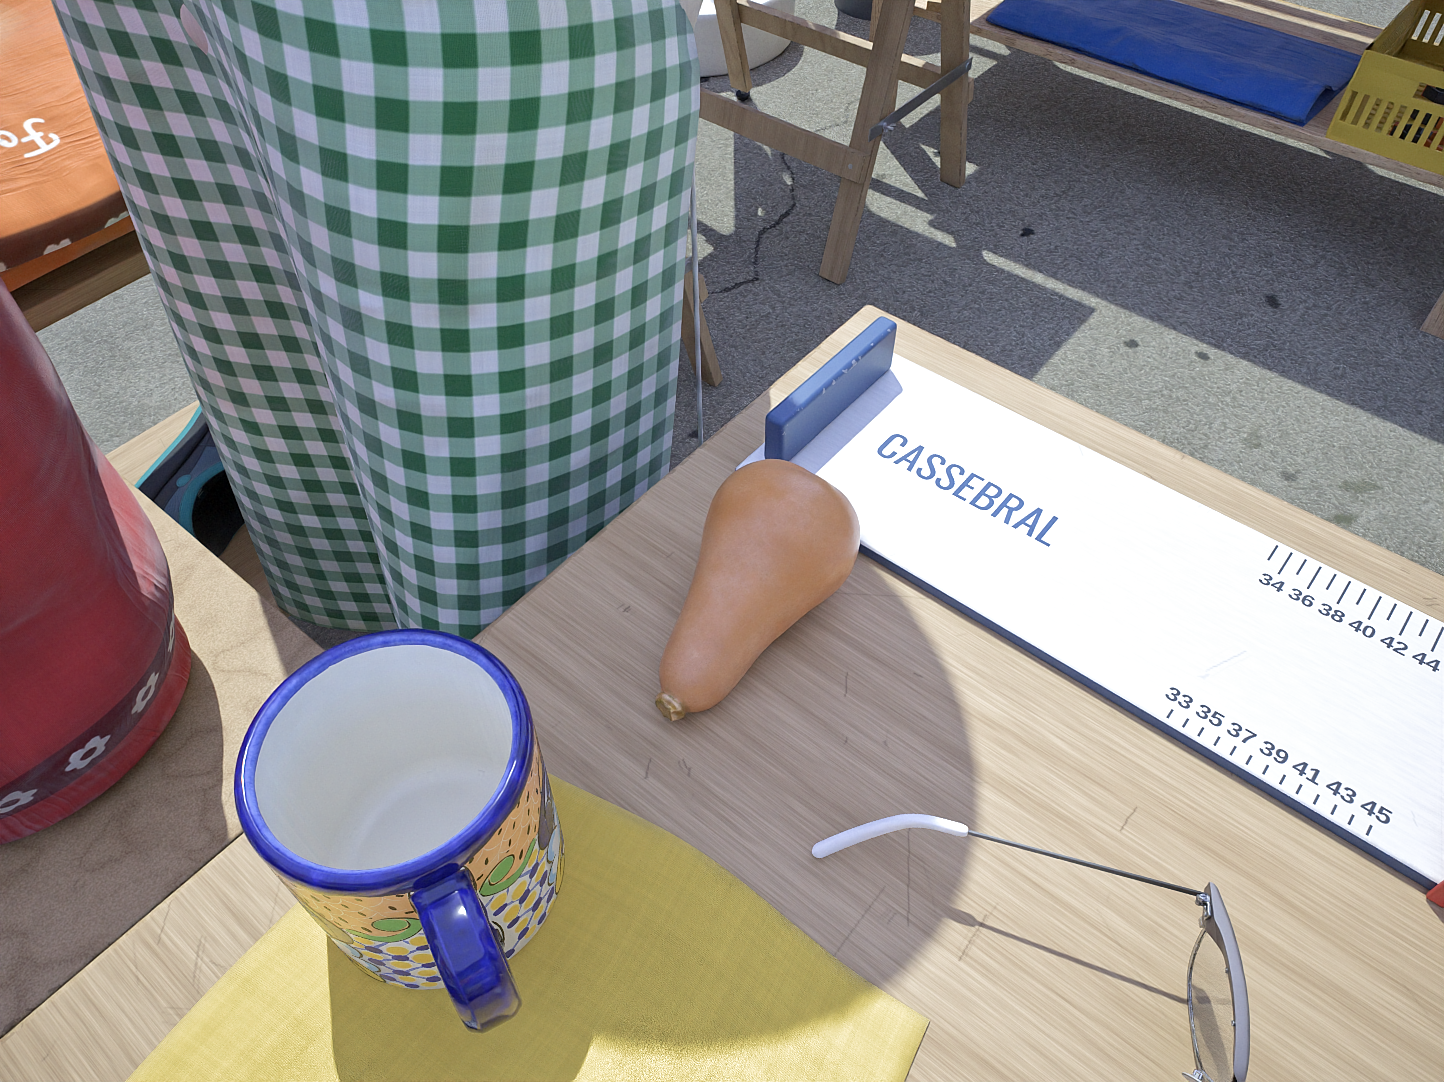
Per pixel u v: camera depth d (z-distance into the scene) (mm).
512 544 565
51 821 525
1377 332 1717
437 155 415
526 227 449
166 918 392
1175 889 354
